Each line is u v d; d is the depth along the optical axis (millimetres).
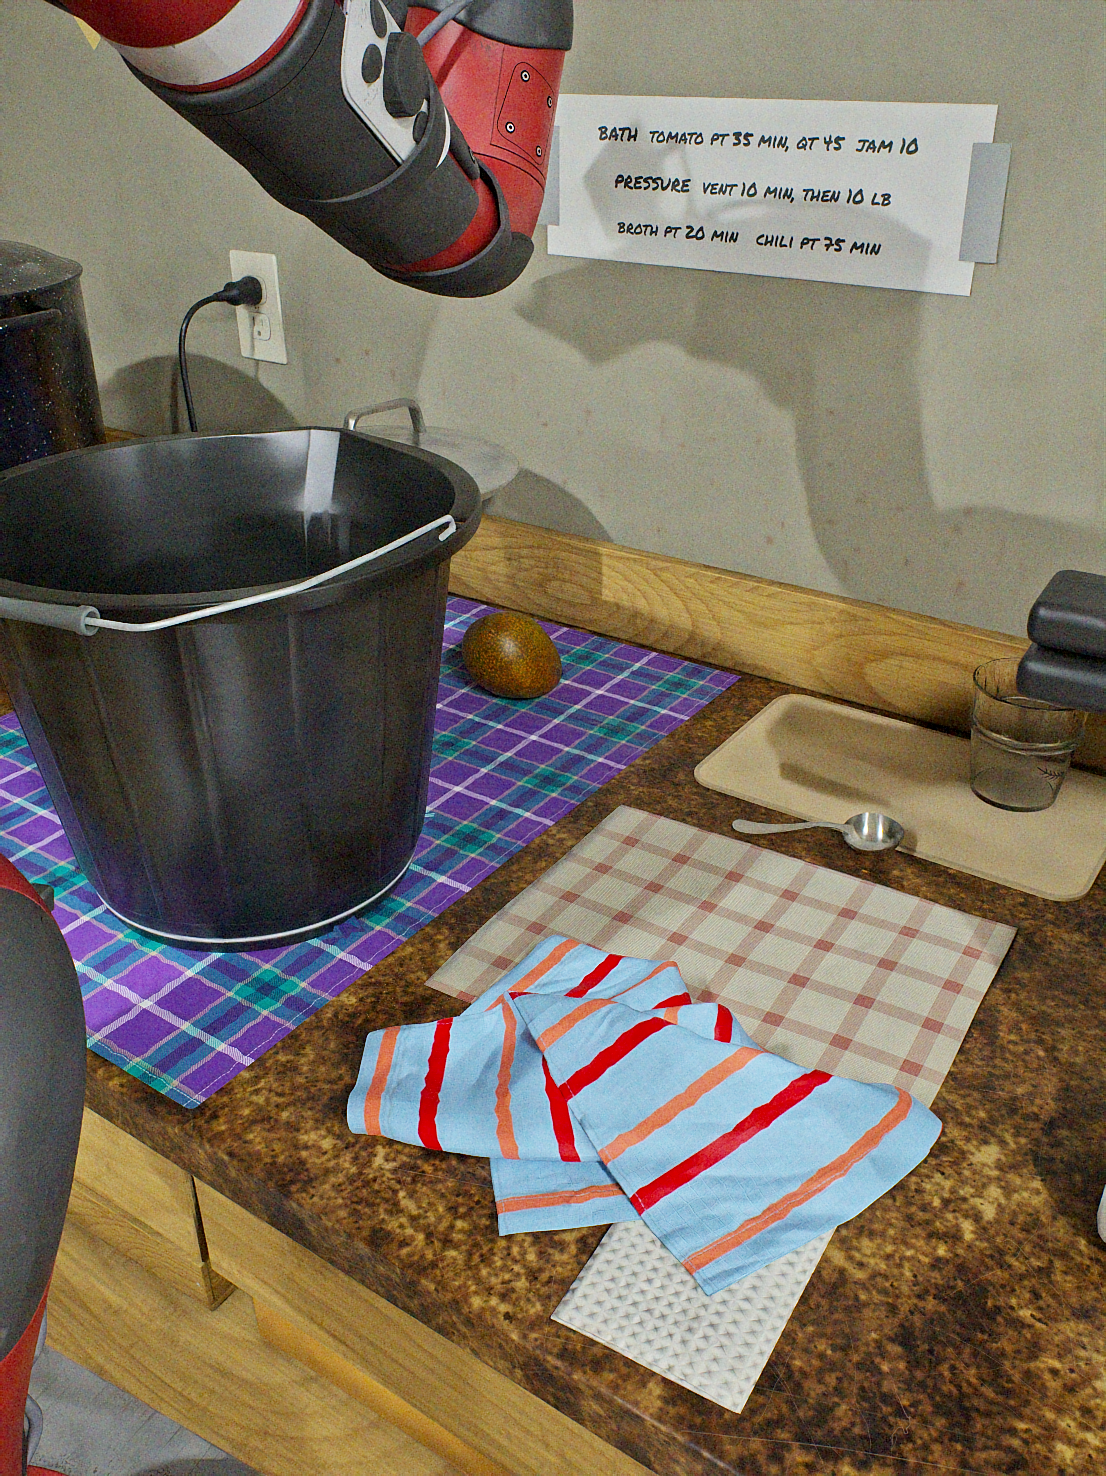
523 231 708
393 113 532
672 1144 655
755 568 1170
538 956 800
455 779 1012
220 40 447
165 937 817
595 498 1240
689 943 826
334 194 558
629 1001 734
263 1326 1306
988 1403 551
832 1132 653
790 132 992
